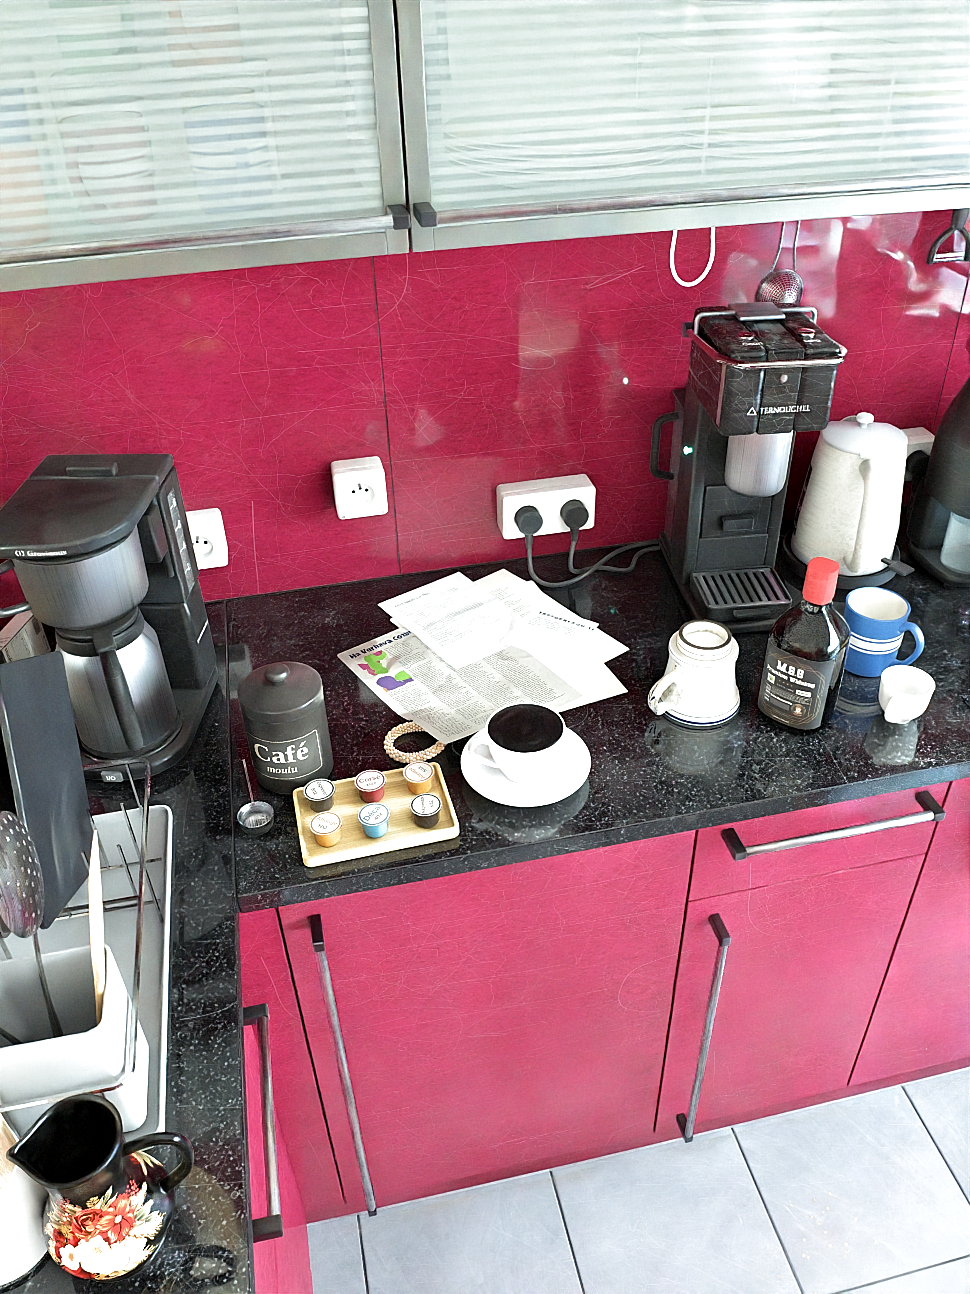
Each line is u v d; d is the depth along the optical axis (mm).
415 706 1353
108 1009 825
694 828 1202
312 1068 1356
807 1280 1612
